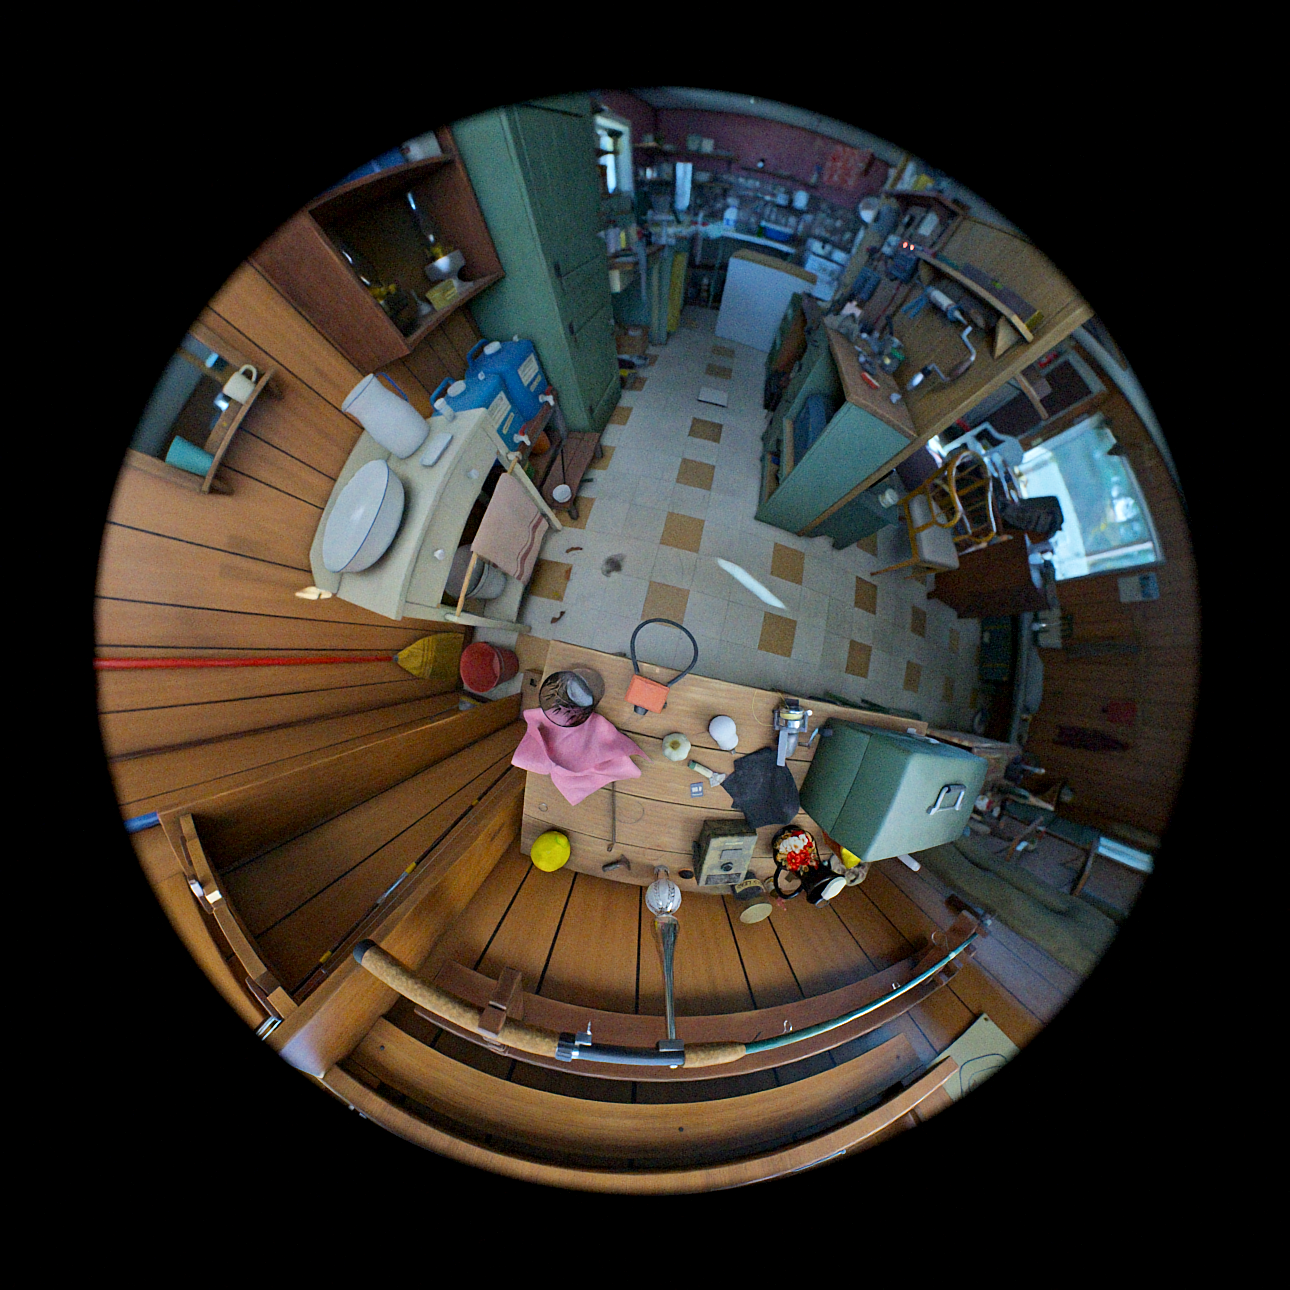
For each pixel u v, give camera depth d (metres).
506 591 1.039
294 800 0.137
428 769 0.506
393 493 0.350
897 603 1.220
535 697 1.109
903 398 0.389
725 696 0.393
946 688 1.192
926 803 0.195
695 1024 0.102
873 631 1.214
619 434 1.269
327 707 0.428
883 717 0.388
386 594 0.424
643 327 1.133
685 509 1.244
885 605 1.220
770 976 0.174
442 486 0.445
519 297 0.348
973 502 0.825
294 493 0.216
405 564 0.426
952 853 0.216
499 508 0.639
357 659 0.522
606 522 1.243
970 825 0.380
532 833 0.383
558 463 1.085
